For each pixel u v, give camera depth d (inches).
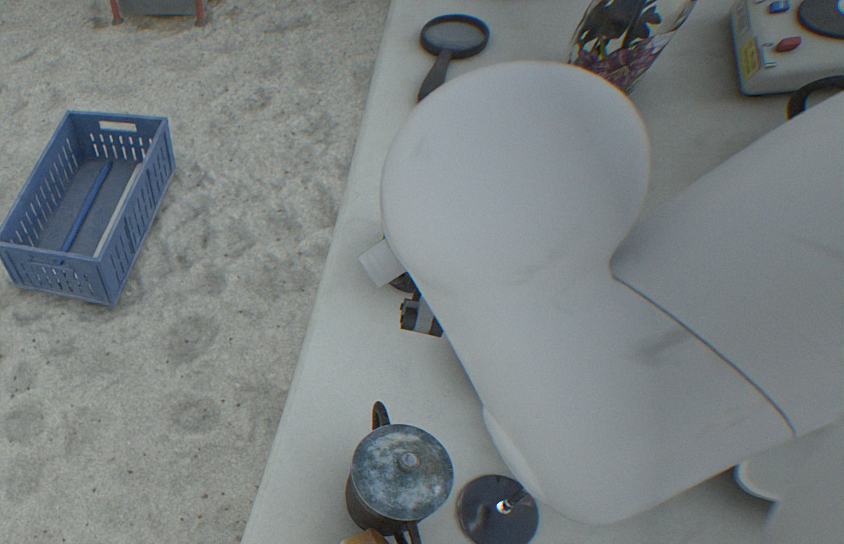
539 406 6.60
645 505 6.52
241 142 67.40
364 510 18.60
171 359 58.37
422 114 6.58
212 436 54.13
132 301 62.23
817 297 5.18
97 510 54.25
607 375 6.14
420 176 6.64
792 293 5.26
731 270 5.53
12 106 81.19
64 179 68.91
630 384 6.02
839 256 5.10
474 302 6.84
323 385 23.04
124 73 78.01
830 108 5.56
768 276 5.35
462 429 20.83
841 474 2.51
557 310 6.42
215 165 66.94
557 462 6.67
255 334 57.03
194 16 79.67
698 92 23.54
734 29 23.75
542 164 5.97
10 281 67.69
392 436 18.26
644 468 6.15
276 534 21.30
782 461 17.37
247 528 21.89
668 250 6.00
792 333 5.29
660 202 22.01
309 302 56.83
